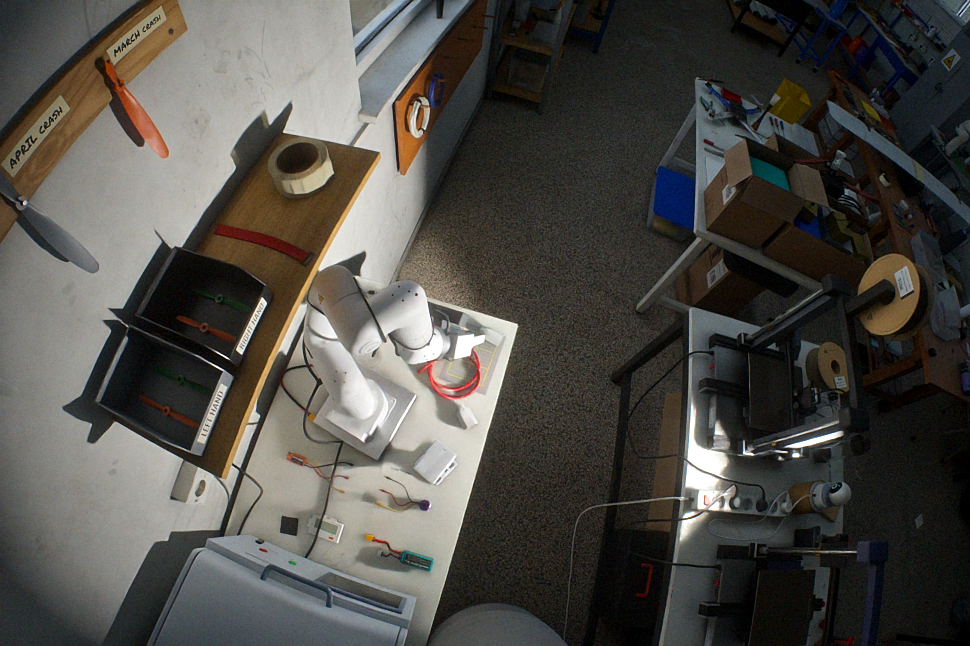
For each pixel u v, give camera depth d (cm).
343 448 103.1
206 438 50.3
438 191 231.9
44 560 34.8
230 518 91.1
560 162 253.7
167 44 37.7
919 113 318.5
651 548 149.5
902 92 388.6
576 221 236.3
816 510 101.2
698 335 130.3
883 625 160.8
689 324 133.6
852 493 193.2
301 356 110.8
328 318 67.9
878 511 190.2
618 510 177.5
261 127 68.2
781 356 126.5
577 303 215.4
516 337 203.6
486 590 157.7
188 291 58.6
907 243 182.6
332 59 81.7
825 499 97.6
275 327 59.0
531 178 244.8
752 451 108.4
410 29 125.7
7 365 29.3
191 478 69.9
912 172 192.1
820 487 101.1
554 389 196.0
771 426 110.5
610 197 247.7
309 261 63.6
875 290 75.5
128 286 48.4
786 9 345.2
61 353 37.9
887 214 196.0
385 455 104.1
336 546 93.3
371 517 97.5
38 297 32.7
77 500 42.5
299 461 99.4
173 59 41.3
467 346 101.3
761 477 114.1
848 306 83.9
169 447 49.5
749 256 149.9
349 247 134.9
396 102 123.6
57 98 26.0
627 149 268.6
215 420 52.0
